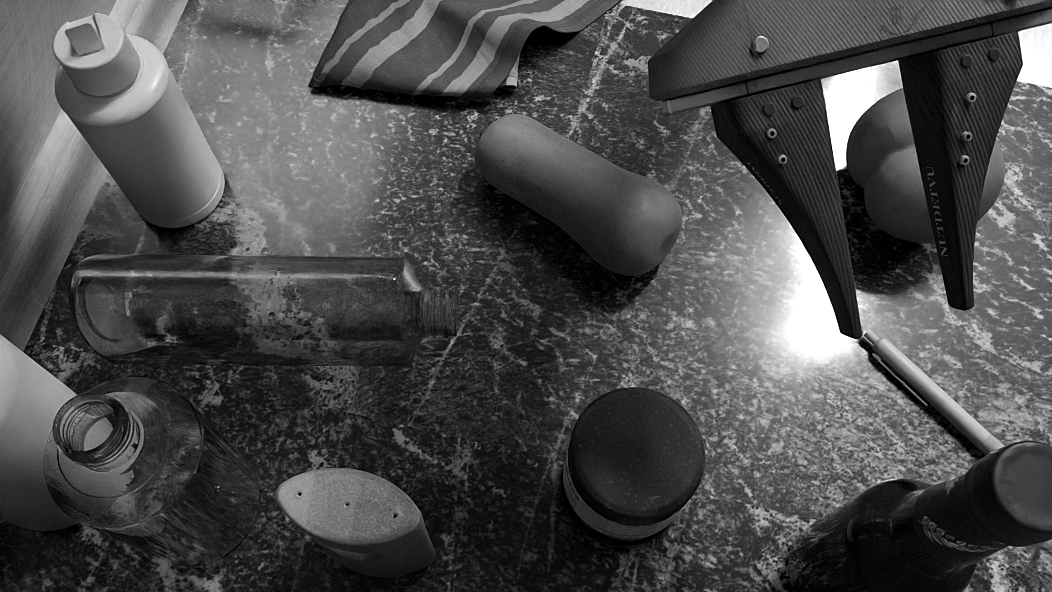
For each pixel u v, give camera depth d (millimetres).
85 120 481
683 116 626
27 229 585
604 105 629
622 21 657
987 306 576
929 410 549
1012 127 628
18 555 507
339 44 617
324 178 603
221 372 550
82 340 556
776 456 537
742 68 334
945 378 557
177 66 634
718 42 333
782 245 590
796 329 568
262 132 615
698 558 513
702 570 511
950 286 374
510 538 516
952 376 558
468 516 520
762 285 579
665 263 583
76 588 501
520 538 516
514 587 506
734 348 562
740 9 332
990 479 317
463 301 571
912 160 538
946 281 376
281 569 507
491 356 557
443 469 530
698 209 599
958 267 365
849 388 554
